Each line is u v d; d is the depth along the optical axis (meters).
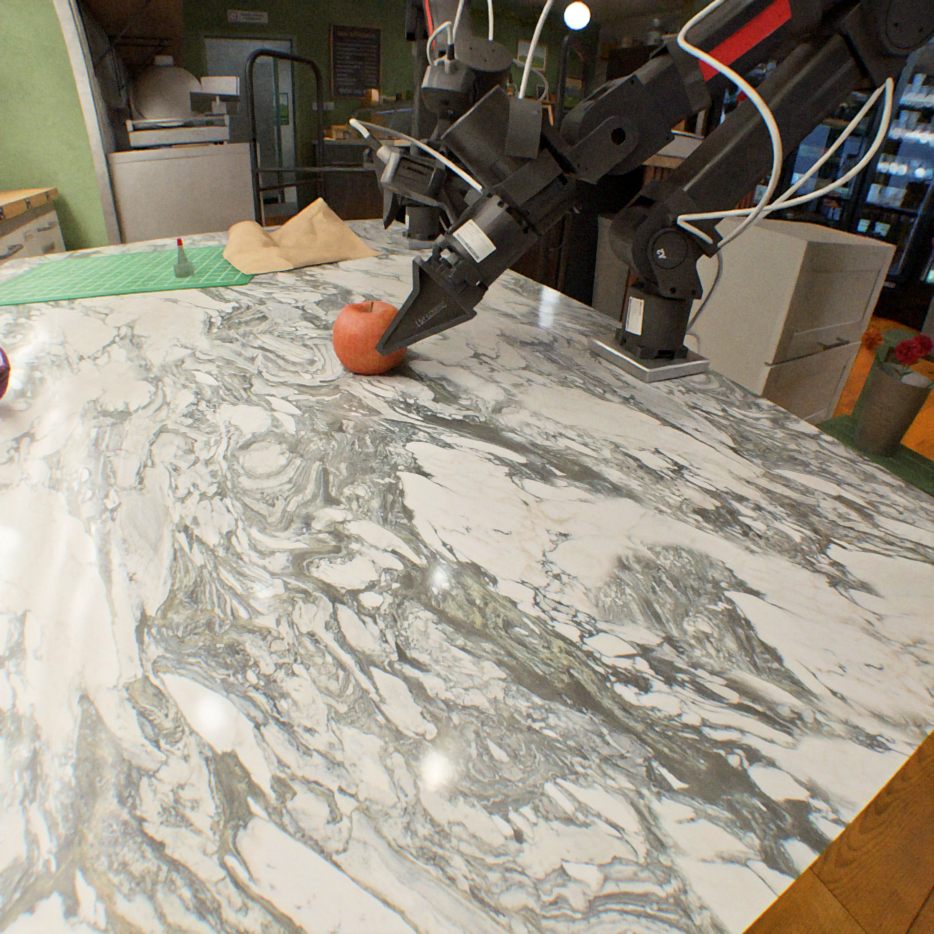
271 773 0.161
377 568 0.251
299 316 0.562
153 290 0.645
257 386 0.412
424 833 0.148
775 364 1.460
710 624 0.227
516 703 0.192
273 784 0.158
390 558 0.257
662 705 0.192
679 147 1.970
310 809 0.152
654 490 0.317
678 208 0.389
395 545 0.266
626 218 0.427
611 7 5.495
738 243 1.418
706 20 0.341
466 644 0.216
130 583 0.228
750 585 0.249
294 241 0.849
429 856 0.142
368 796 0.158
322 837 0.144
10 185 1.516
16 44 1.353
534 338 0.532
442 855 0.143
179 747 0.164
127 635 0.203
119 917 0.120
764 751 0.172
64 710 0.169
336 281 0.692
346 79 5.384
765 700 0.191
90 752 0.157
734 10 0.315
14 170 1.501
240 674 0.194
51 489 0.282
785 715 0.185
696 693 0.196
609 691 0.197
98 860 0.130
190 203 1.912
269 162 6.765
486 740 0.178
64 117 1.499
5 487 0.280
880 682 0.195
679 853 0.143
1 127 1.429
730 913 0.127
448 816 0.154
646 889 0.134
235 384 0.413
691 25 0.320
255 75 6.065
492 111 0.347
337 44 5.127
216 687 0.188
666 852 0.143
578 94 6.772
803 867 0.137
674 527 0.287
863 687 0.194
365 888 0.133
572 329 0.564
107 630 0.203
